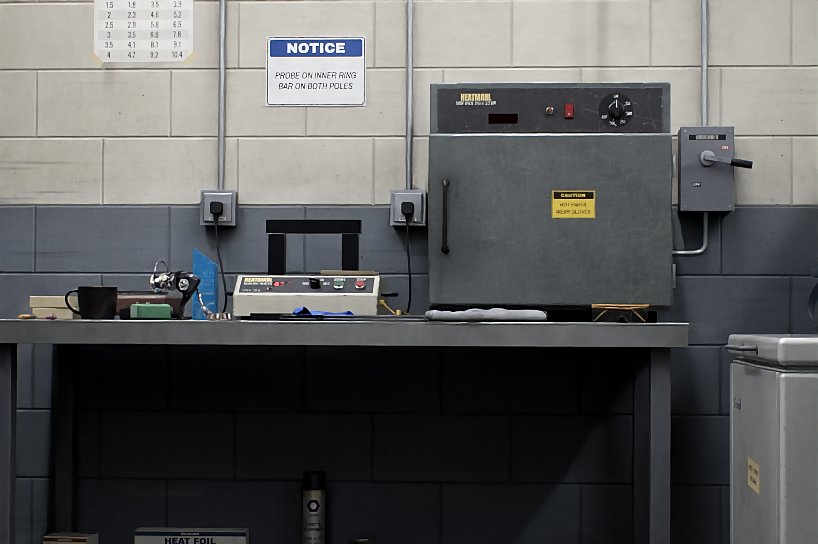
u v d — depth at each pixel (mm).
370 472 4670
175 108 4737
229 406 4701
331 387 4684
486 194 4051
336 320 4016
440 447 4659
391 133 4695
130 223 4736
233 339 3981
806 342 3031
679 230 4634
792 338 3041
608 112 4079
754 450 3368
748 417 3456
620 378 4632
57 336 4009
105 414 4724
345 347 4685
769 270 4614
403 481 4663
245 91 4725
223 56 4714
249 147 4720
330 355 4687
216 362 4708
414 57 4697
